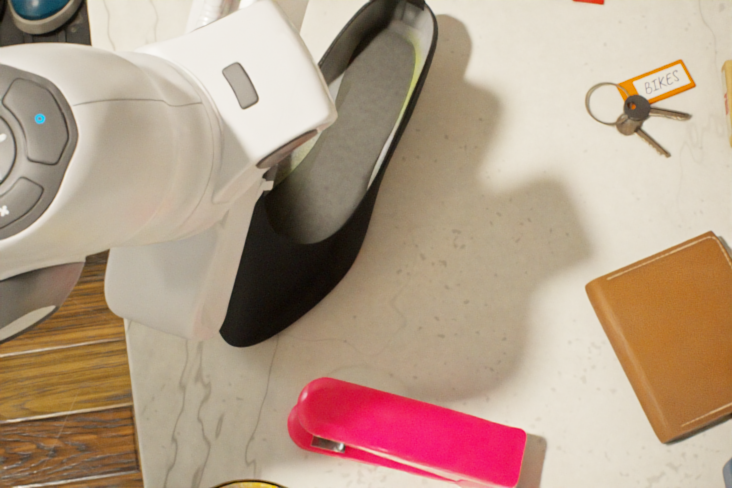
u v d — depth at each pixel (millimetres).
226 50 722
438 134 1051
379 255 1021
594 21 1080
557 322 1006
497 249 1023
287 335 1003
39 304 670
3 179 597
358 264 1019
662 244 1024
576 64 1069
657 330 985
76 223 617
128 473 1896
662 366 977
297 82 719
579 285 1014
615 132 1051
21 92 599
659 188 1038
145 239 711
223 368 995
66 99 605
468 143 1049
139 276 803
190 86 708
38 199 601
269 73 720
